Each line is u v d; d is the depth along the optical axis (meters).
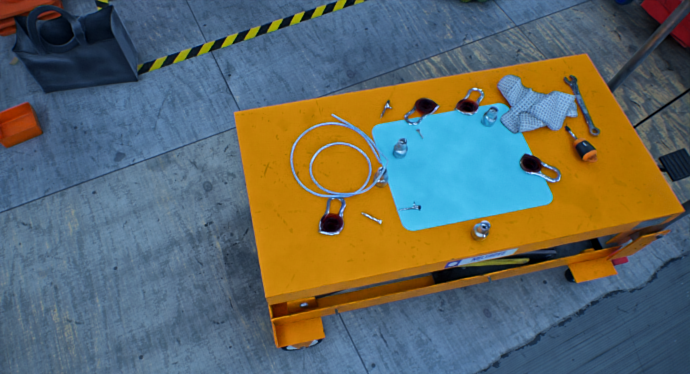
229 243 1.505
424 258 0.916
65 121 1.721
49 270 1.465
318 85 1.795
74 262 1.477
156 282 1.448
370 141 1.038
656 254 1.487
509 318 1.397
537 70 1.129
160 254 1.489
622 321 1.389
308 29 1.926
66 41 1.775
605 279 1.450
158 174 1.620
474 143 1.034
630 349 1.353
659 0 1.783
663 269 1.461
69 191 1.590
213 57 1.859
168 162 1.641
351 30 1.923
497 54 1.864
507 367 1.332
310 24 1.939
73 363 1.341
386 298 1.225
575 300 1.421
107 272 1.462
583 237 0.972
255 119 1.065
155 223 1.537
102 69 1.719
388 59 1.853
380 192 0.981
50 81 1.733
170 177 1.614
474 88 1.099
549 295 1.428
